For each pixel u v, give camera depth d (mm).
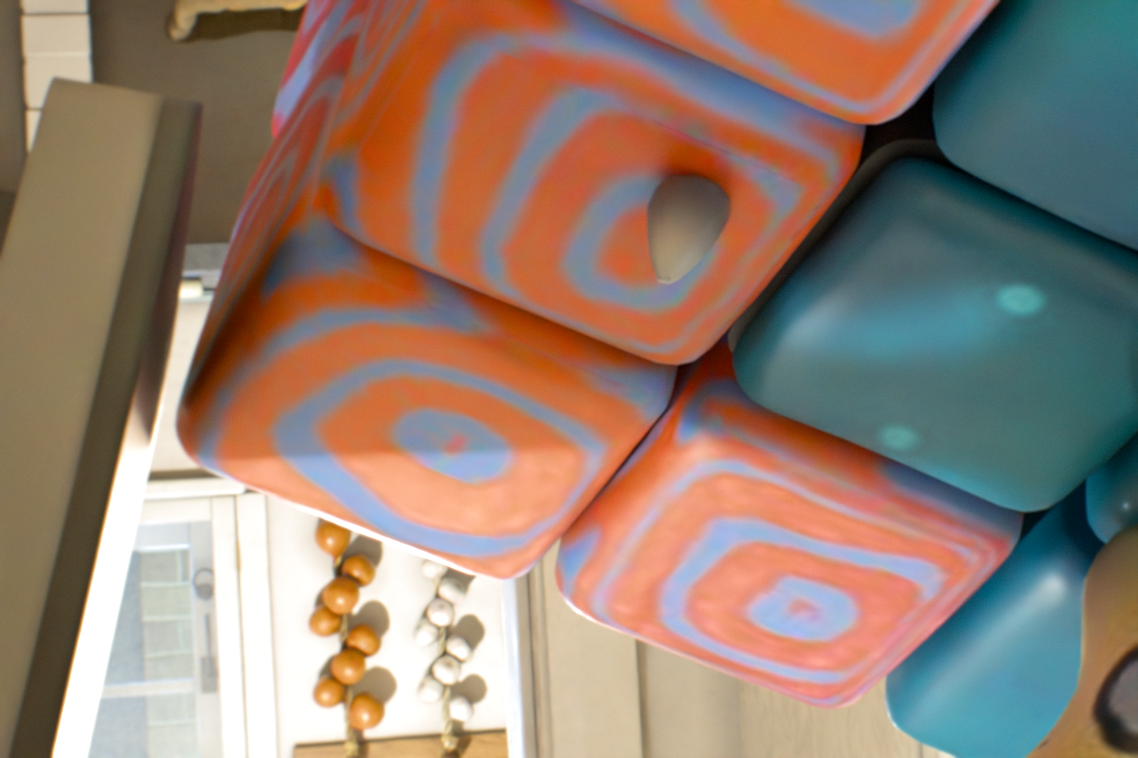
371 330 141
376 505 152
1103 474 147
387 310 140
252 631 5411
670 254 128
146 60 5455
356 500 151
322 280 139
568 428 145
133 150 135
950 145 129
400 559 5489
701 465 146
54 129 134
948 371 139
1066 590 151
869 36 123
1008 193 133
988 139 127
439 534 153
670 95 128
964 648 156
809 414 142
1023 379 139
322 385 145
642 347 140
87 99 136
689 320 138
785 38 124
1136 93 124
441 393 144
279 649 5431
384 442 147
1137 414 140
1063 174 128
